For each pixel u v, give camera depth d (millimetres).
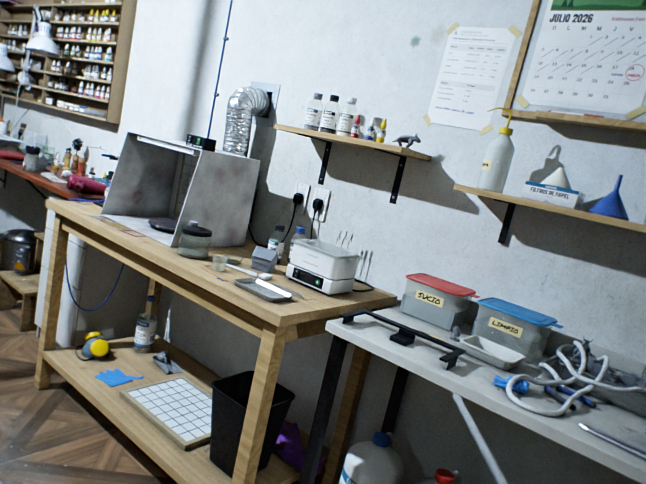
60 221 1951
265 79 2045
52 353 2043
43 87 3095
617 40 1271
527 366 1237
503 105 1461
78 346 2140
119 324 2454
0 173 3714
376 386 1737
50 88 3090
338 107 1822
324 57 1859
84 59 2783
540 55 1384
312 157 1899
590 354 1244
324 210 1856
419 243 1630
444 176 1575
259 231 2076
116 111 2675
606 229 1303
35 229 3365
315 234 1895
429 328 1373
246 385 1687
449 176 1565
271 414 1514
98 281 2301
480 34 1499
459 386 1034
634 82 1250
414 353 1151
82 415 1980
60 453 1740
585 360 1163
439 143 1584
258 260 1584
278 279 1533
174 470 1514
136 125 2618
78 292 2243
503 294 1467
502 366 1162
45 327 2031
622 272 1282
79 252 2221
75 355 2068
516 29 1434
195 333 2340
